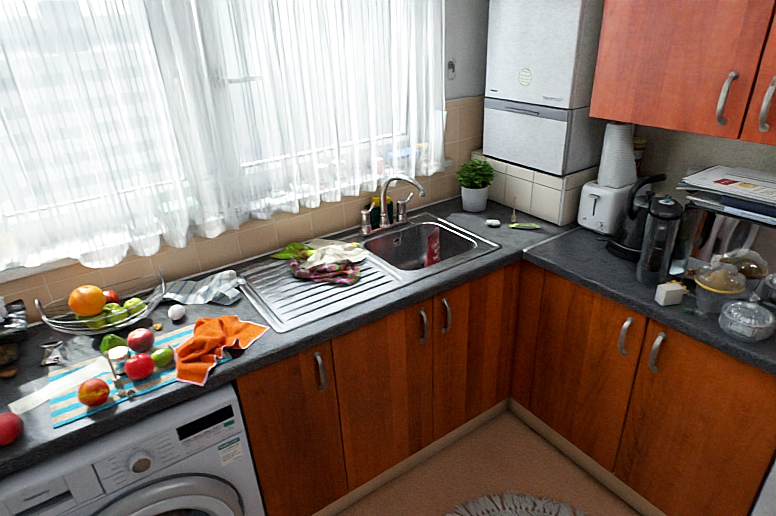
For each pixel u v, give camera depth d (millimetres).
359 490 1953
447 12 2011
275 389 1459
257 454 1509
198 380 1279
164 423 1256
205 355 1337
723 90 1383
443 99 2159
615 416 1750
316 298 1631
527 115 1991
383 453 1857
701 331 1374
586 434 1895
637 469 1736
